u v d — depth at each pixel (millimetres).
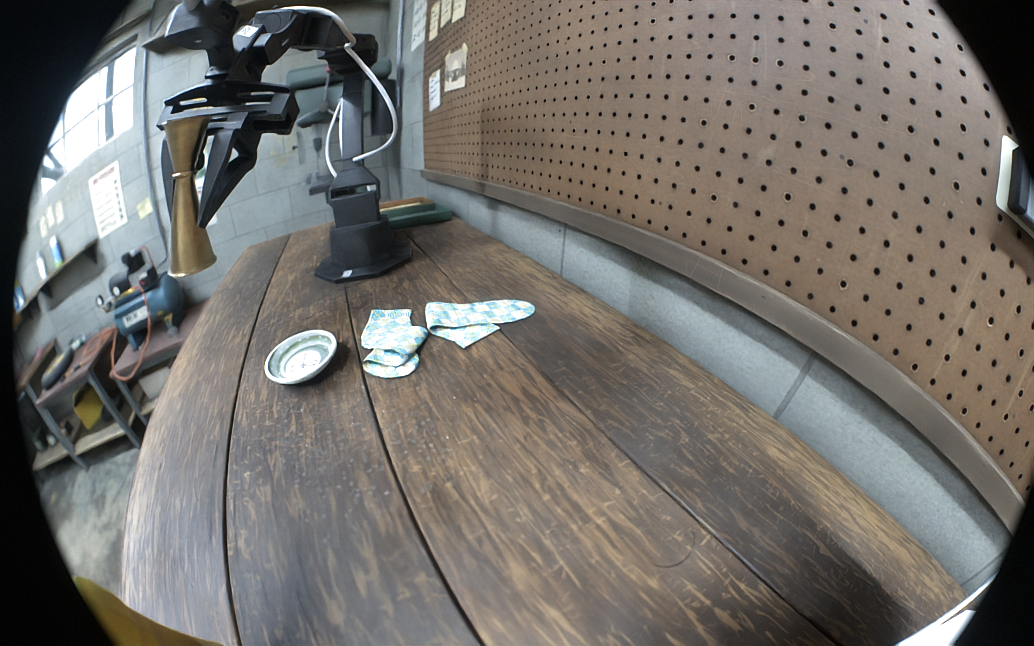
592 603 146
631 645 120
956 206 61
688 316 356
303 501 181
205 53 527
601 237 407
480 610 141
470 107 604
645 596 147
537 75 401
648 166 317
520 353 356
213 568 104
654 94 269
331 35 193
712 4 158
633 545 180
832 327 190
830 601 103
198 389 246
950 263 80
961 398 77
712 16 167
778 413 274
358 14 965
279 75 932
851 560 123
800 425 250
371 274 503
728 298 279
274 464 201
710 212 275
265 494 175
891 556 103
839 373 205
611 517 199
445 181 820
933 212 84
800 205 192
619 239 382
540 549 179
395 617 128
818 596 111
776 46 138
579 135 385
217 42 69
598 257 459
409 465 227
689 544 176
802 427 248
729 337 313
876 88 84
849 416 197
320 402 270
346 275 495
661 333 400
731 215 256
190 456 173
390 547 168
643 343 384
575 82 350
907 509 123
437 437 253
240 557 123
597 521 197
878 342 156
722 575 151
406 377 312
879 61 67
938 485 92
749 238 248
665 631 125
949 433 84
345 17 936
